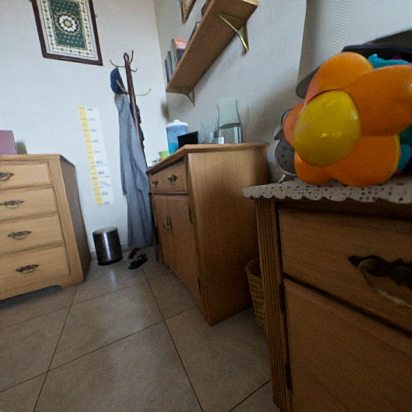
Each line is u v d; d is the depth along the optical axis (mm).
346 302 300
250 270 759
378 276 240
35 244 1180
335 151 206
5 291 1133
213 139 1226
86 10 1641
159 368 622
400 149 187
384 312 244
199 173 715
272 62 785
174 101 1812
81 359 695
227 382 553
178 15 1461
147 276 1289
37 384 620
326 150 210
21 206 1142
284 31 717
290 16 688
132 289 1143
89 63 1665
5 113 1454
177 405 511
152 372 612
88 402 547
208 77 1227
